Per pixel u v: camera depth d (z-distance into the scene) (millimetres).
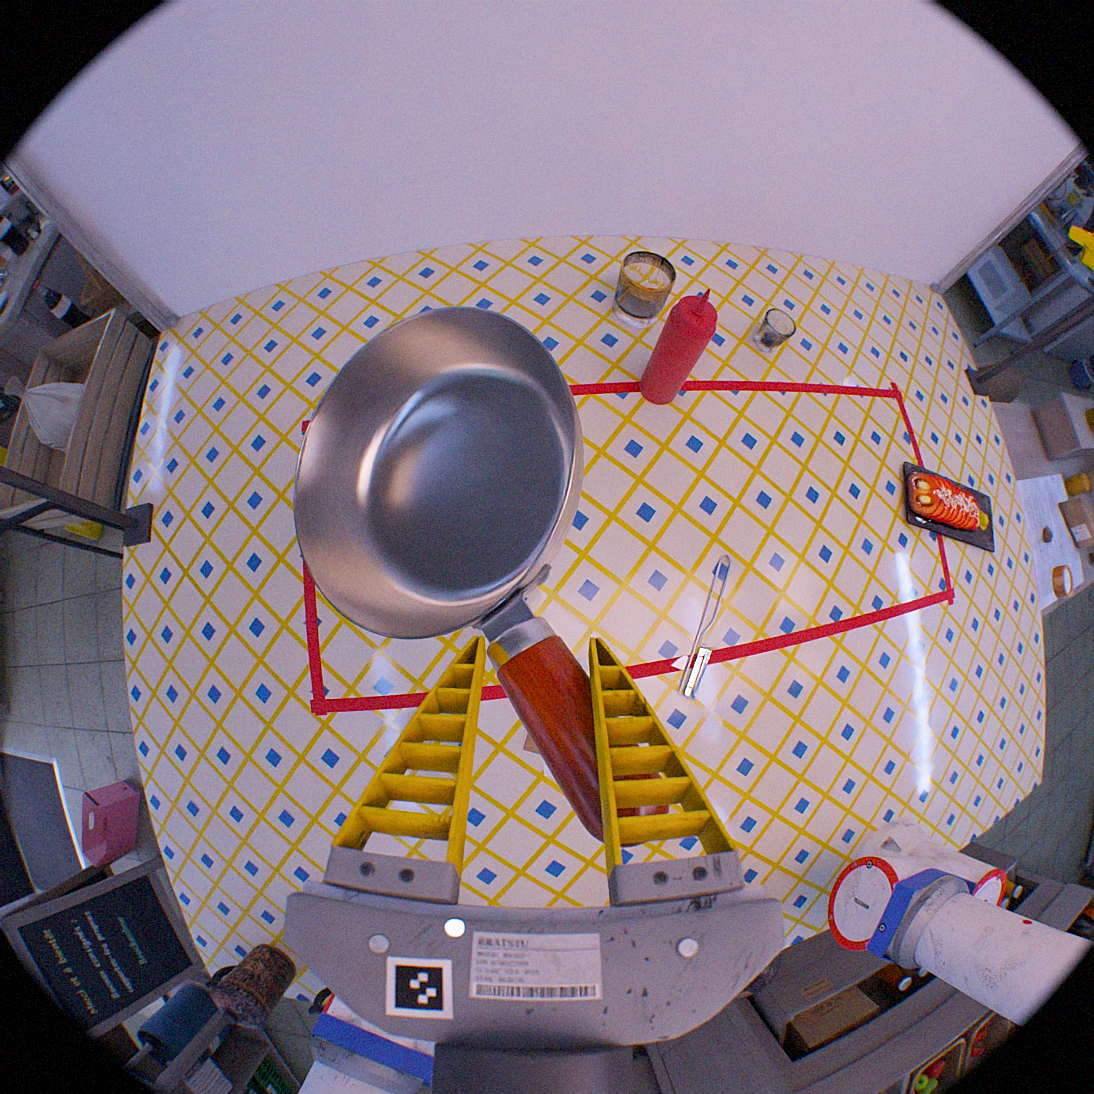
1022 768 505
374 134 381
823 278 654
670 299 614
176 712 466
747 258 646
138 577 495
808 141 408
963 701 526
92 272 826
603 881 464
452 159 450
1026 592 570
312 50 236
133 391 838
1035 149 235
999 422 795
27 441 685
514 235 614
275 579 510
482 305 593
